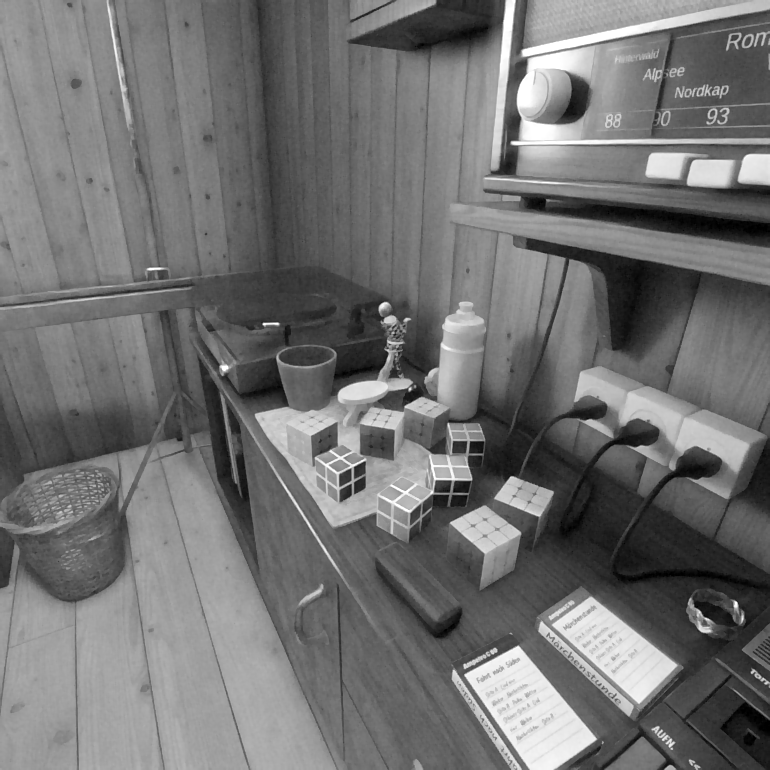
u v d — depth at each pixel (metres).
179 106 1.520
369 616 0.484
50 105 1.359
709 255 0.306
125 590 1.251
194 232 1.688
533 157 0.440
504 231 0.459
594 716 0.396
